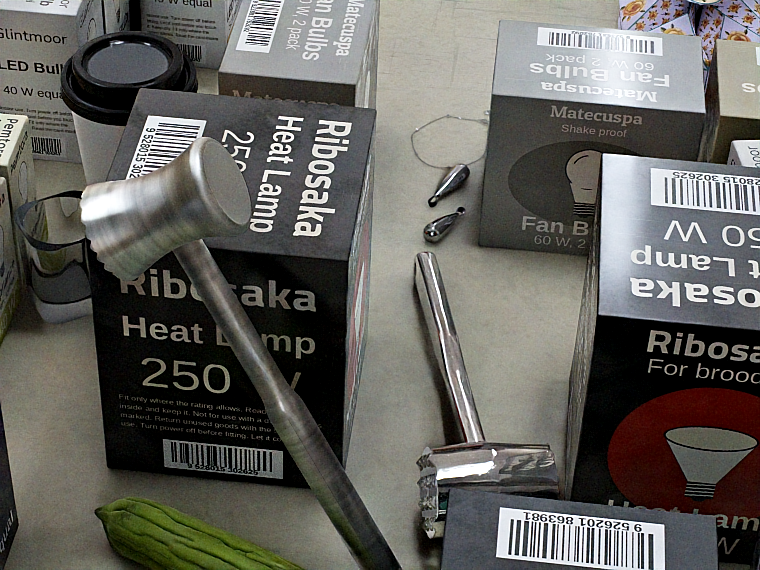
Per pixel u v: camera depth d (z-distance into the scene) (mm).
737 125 1055
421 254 1095
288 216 890
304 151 931
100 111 1068
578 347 979
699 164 935
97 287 895
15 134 1054
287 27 1107
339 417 936
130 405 947
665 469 904
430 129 1232
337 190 907
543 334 1076
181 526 903
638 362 859
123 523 913
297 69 1073
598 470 910
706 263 873
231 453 962
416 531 954
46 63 1139
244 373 922
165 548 898
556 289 1108
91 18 1154
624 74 1080
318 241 876
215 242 873
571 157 1084
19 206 1066
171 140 935
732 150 1035
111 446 969
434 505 918
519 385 1042
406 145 1217
